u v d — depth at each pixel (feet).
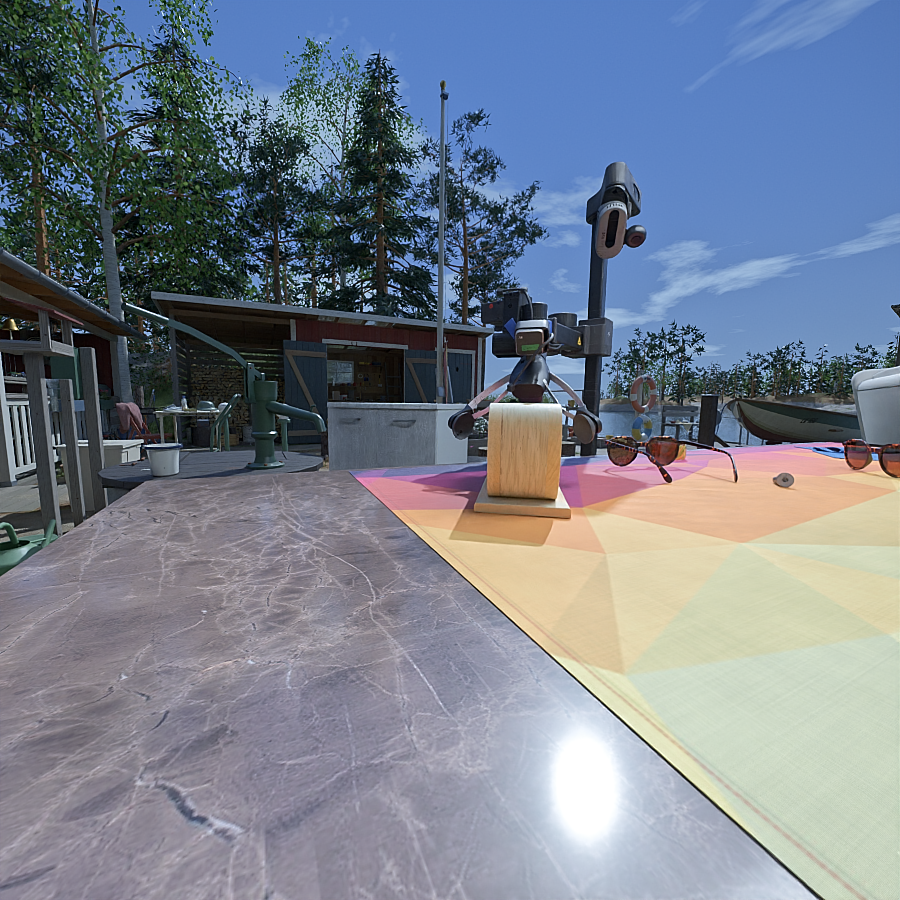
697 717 0.428
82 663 0.504
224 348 5.172
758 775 0.358
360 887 0.274
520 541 0.980
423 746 0.393
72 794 0.334
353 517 1.175
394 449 7.532
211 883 0.274
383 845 0.302
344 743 0.395
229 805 0.330
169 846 0.296
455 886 0.276
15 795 0.330
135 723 0.412
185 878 0.276
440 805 0.334
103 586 0.716
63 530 8.124
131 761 0.368
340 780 0.355
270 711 0.434
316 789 0.346
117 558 0.844
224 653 0.533
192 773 0.358
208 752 0.380
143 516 1.152
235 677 0.487
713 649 0.549
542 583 0.752
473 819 0.322
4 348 6.118
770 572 0.806
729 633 0.588
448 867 0.287
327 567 0.819
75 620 0.603
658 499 1.431
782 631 0.593
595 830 0.314
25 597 0.668
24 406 13.207
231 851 0.295
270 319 23.696
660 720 0.424
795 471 2.085
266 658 0.525
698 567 0.831
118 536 0.980
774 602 0.682
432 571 0.806
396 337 27.151
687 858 0.293
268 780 0.353
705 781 0.353
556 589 0.728
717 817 0.323
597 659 0.527
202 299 20.944
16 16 24.870
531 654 0.541
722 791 0.343
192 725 0.412
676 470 2.076
